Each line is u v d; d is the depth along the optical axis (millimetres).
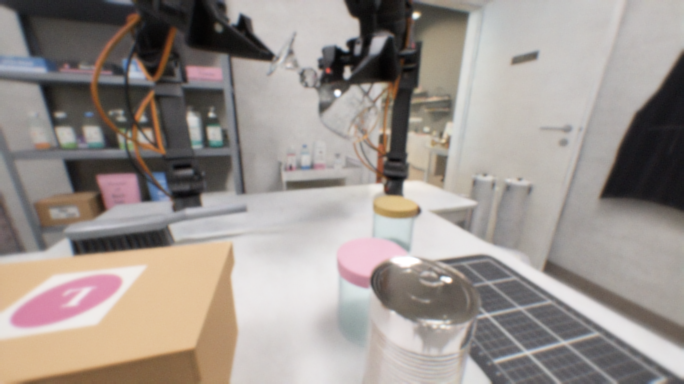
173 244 438
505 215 1574
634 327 279
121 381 122
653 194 1274
